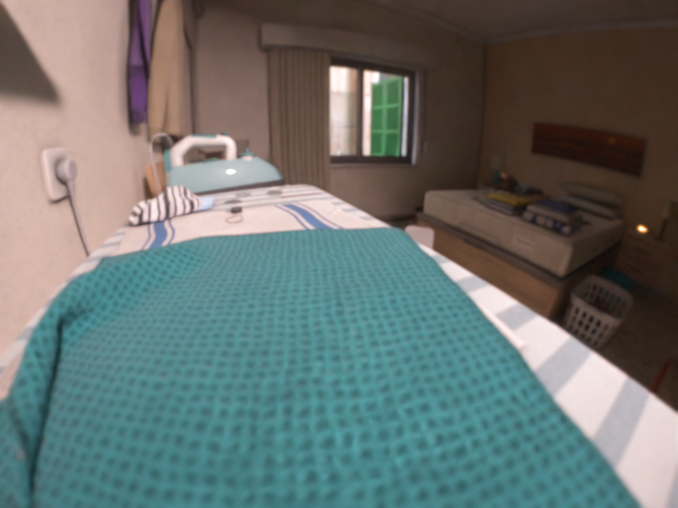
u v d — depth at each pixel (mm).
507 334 126
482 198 1917
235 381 100
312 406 90
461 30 2588
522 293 1417
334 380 103
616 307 1335
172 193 348
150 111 716
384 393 96
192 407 85
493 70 2858
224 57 1930
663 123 1143
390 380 102
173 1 607
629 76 1298
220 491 57
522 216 1557
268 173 607
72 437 57
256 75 2114
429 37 2528
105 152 447
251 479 63
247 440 75
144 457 61
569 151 2217
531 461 58
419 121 2910
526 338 123
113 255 213
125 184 567
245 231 283
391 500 57
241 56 1984
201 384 96
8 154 160
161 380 94
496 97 2968
